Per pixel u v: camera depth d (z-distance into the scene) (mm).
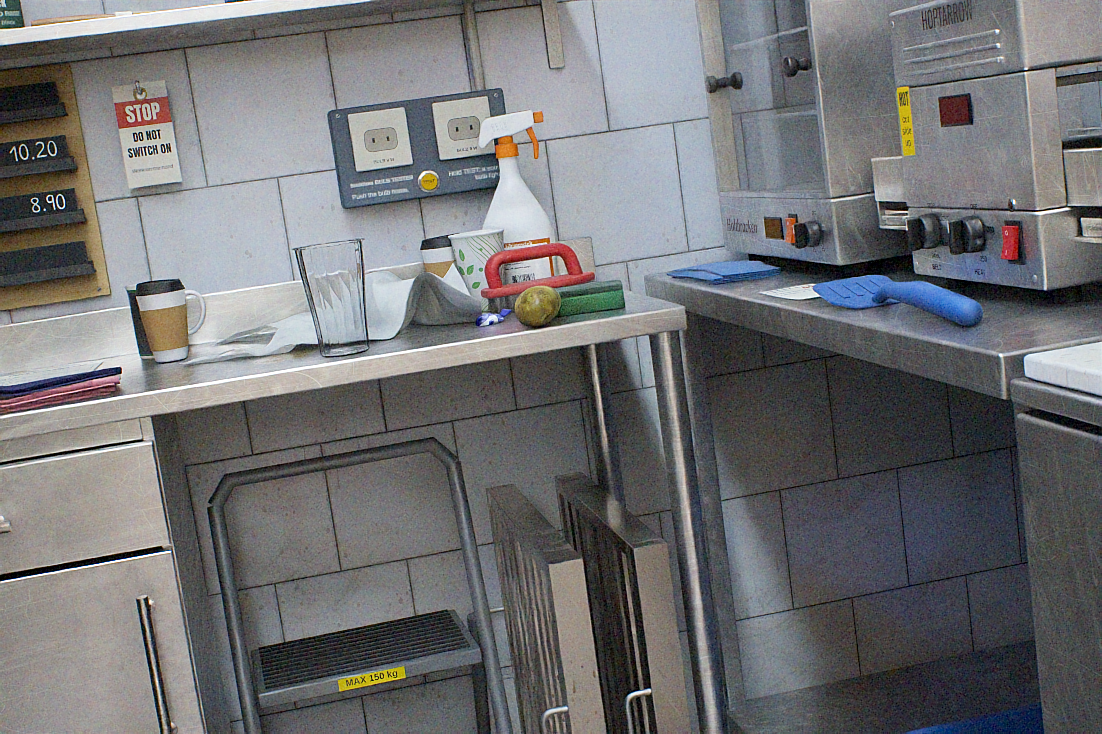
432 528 2385
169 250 2257
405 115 2244
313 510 2345
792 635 2526
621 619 2090
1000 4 1448
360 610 2378
